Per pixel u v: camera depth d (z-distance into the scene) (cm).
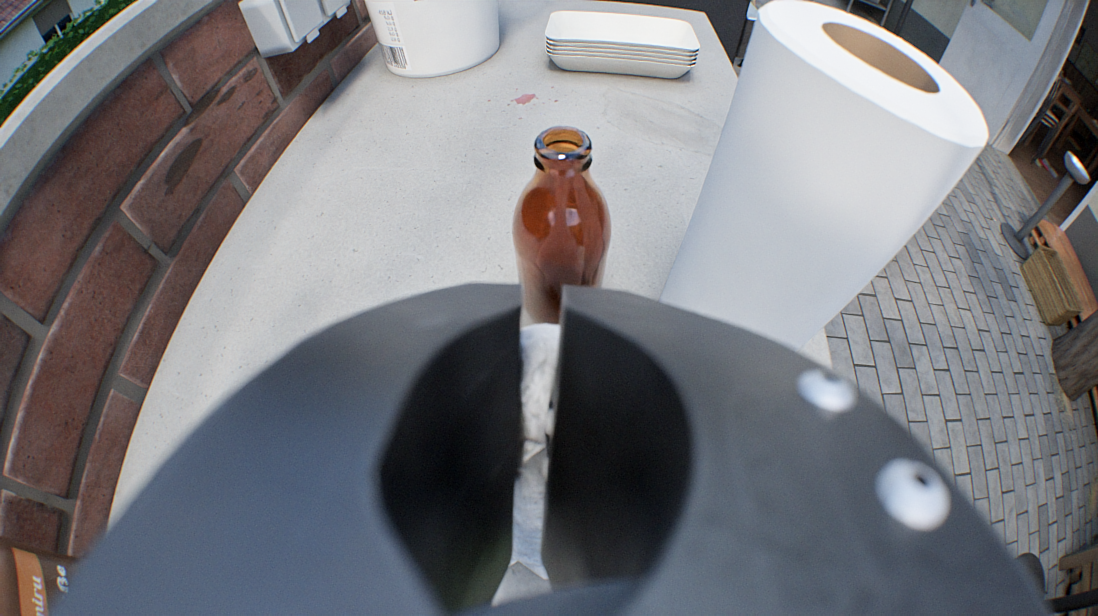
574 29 51.4
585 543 6.6
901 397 107.5
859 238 9.9
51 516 14.9
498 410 6.3
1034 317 118.8
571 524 7.1
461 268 33.0
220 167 34.7
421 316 5.2
